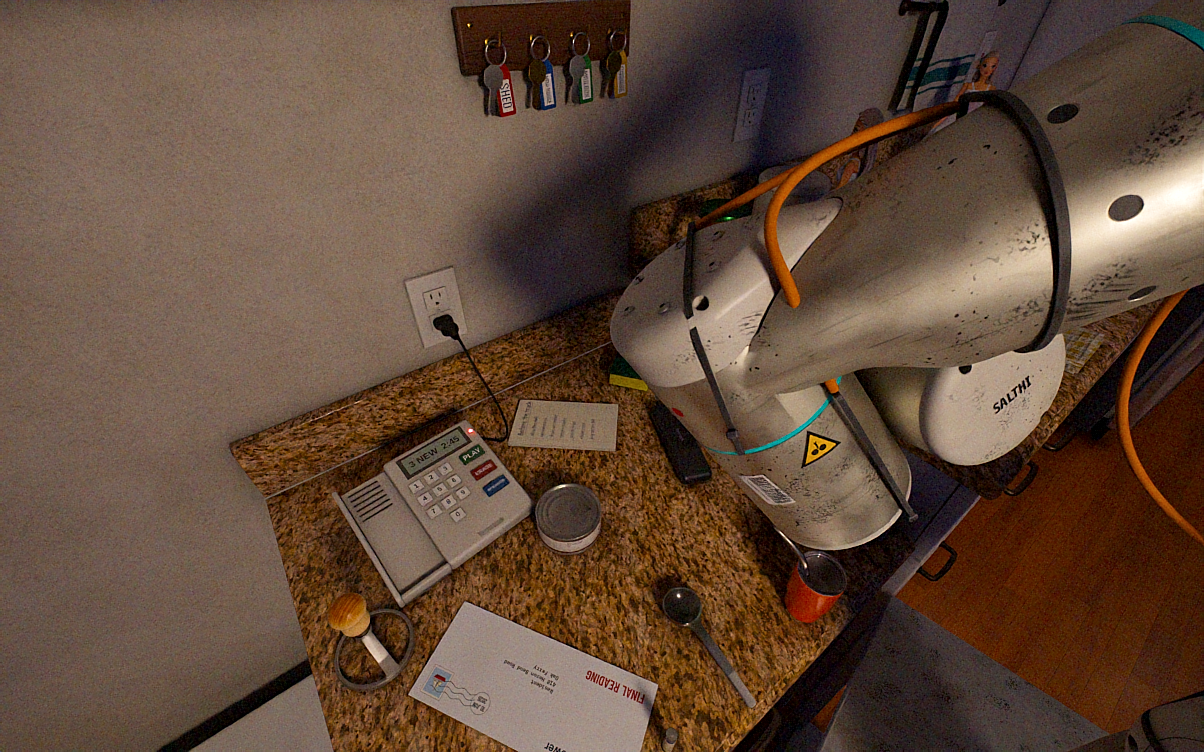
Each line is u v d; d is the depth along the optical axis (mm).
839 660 818
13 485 527
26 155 412
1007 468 544
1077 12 1371
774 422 251
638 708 498
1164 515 1548
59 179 430
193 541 686
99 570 629
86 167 436
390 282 661
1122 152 160
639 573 610
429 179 621
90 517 589
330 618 466
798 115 995
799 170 214
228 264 539
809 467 269
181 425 597
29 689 656
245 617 814
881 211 202
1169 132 154
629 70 710
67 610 631
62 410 518
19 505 539
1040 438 583
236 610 795
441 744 478
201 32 435
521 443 765
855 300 204
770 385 236
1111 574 1400
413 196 620
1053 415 607
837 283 207
